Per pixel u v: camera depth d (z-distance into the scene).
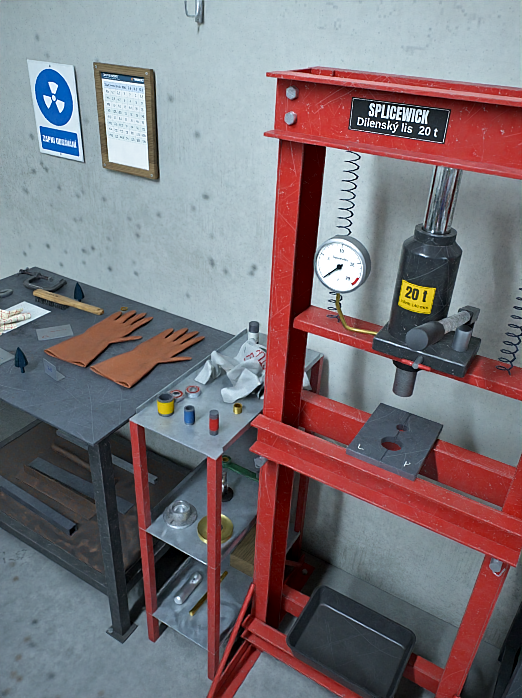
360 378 1.676
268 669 1.743
